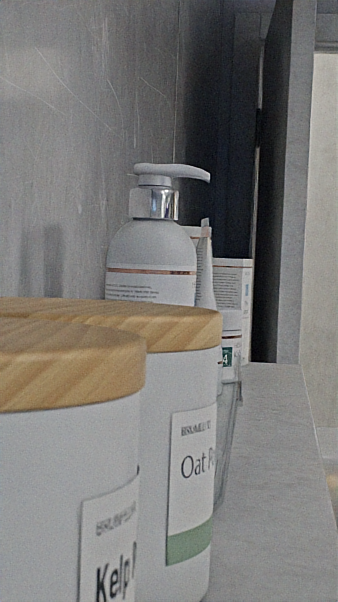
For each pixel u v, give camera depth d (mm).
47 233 782
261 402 828
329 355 3957
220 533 433
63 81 816
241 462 583
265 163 2405
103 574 210
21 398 190
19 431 191
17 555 192
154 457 316
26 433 192
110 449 210
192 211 2058
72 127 858
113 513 212
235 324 939
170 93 1572
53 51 776
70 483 200
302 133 1788
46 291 788
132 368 216
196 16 1952
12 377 188
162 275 651
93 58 937
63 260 845
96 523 207
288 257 1798
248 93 2724
